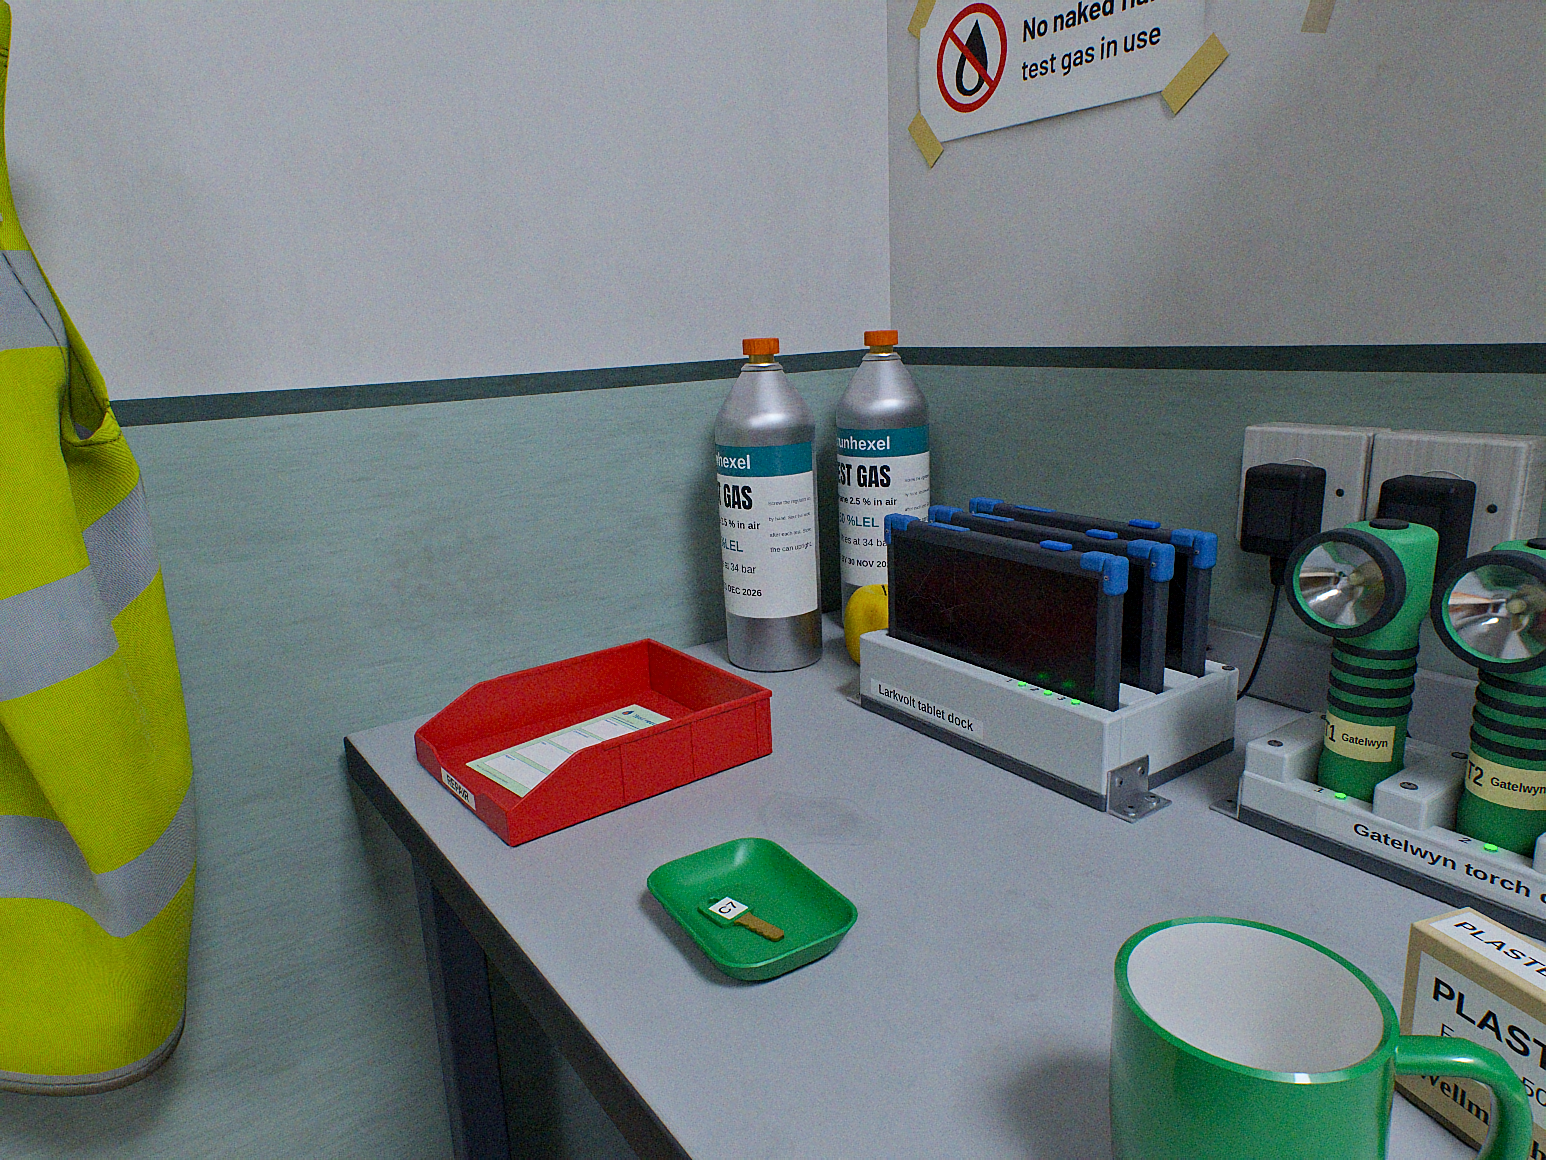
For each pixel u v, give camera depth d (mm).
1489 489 638
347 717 839
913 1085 425
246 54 716
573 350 891
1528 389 643
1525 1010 359
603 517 938
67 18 660
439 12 781
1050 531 716
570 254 874
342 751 842
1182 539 683
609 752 657
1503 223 638
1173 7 777
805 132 986
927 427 965
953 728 738
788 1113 414
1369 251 701
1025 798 663
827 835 627
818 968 502
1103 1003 470
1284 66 724
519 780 706
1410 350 692
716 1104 420
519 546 896
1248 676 813
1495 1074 313
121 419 713
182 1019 722
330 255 768
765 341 863
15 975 648
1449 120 651
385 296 795
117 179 688
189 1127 831
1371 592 541
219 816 798
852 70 1004
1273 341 764
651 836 636
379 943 892
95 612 578
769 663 909
